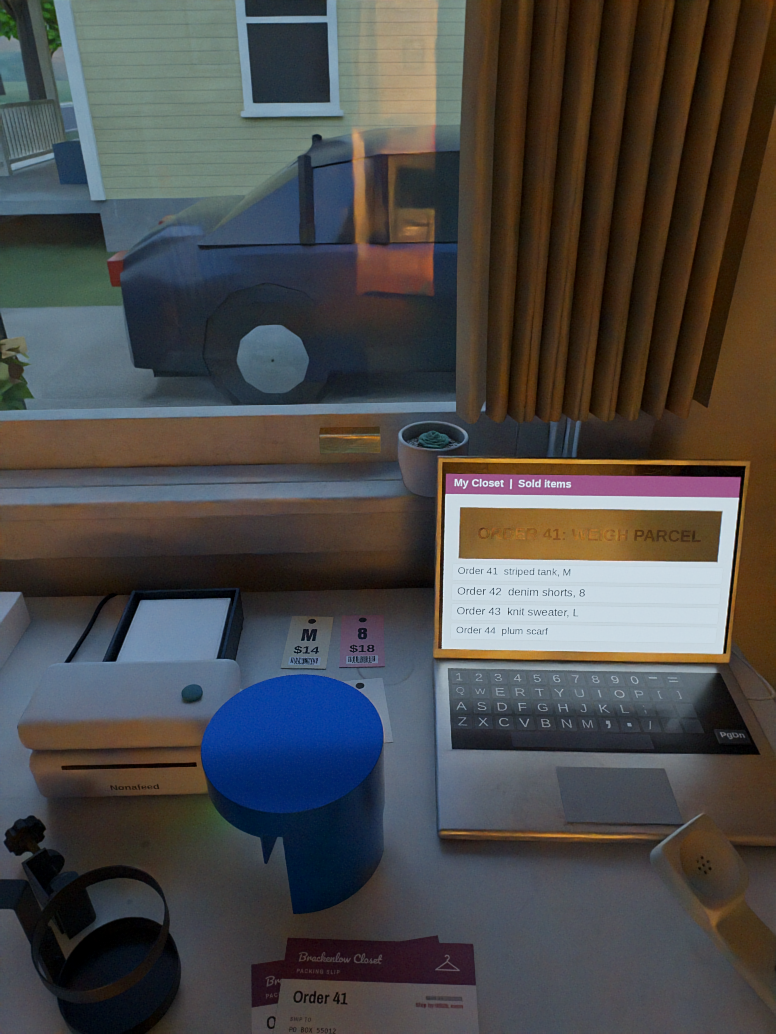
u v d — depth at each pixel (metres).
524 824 0.626
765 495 0.943
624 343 0.766
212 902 0.582
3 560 0.955
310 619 0.882
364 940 0.554
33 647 0.843
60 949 0.522
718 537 0.764
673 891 0.538
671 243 0.714
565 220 0.682
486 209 0.685
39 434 0.919
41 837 0.612
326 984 0.527
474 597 0.786
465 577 0.782
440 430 0.900
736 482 0.752
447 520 0.771
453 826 0.625
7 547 0.926
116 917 0.572
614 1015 0.510
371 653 0.830
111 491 0.889
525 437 0.944
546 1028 0.503
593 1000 0.518
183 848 0.623
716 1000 0.517
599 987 0.526
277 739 0.569
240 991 0.525
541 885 0.593
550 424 0.928
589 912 0.573
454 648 0.798
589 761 0.682
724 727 0.715
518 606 0.787
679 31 0.614
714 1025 0.503
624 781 0.661
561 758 0.686
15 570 0.964
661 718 0.726
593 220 0.688
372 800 0.558
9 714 0.755
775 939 0.523
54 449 0.931
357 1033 0.500
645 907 0.576
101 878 0.529
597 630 0.789
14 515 0.870
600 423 0.863
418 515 0.922
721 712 0.732
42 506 0.866
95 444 0.929
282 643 0.847
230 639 0.789
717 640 0.786
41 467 0.943
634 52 0.629
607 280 0.730
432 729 0.735
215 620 0.817
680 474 0.753
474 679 0.775
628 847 0.622
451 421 0.929
